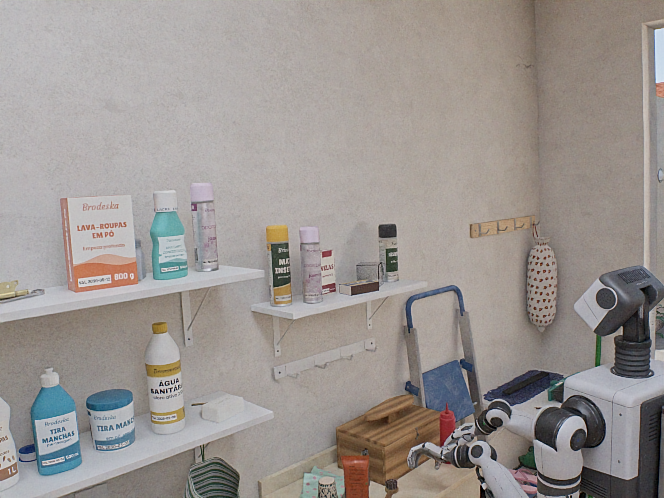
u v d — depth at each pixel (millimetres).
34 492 1119
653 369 1327
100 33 1404
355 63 2009
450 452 1617
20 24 1277
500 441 2787
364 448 1853
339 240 1991
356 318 2063
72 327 1389
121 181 1459
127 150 1467
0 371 1280
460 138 2453
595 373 1329
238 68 1684
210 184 1481
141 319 1511
